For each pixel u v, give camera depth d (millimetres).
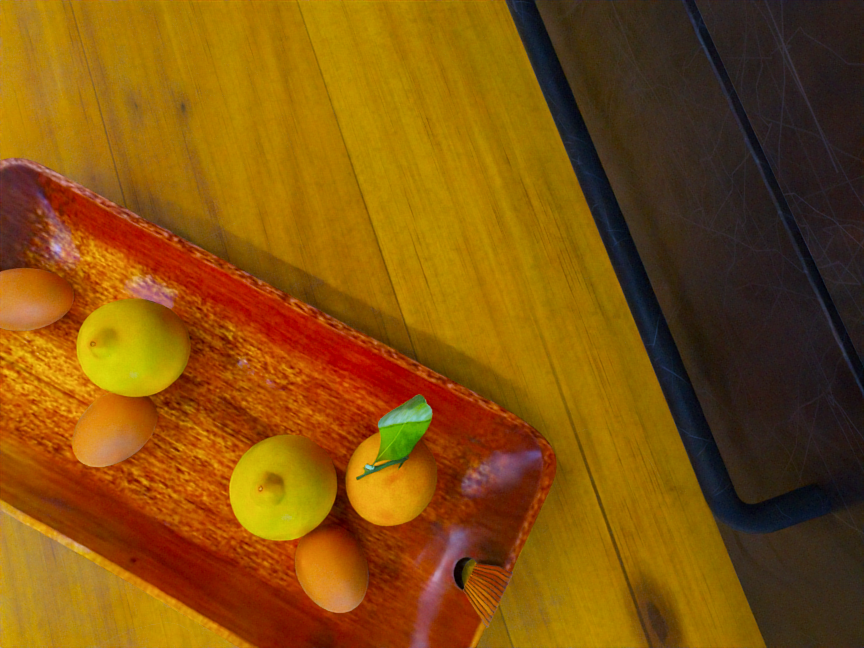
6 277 382
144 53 464
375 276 431
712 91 193
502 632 389
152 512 387
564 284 427
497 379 417
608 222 222
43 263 422
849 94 142
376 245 434
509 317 424
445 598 370
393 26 464
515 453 374
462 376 418
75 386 412
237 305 399
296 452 341
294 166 446
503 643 388
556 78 232
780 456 225
